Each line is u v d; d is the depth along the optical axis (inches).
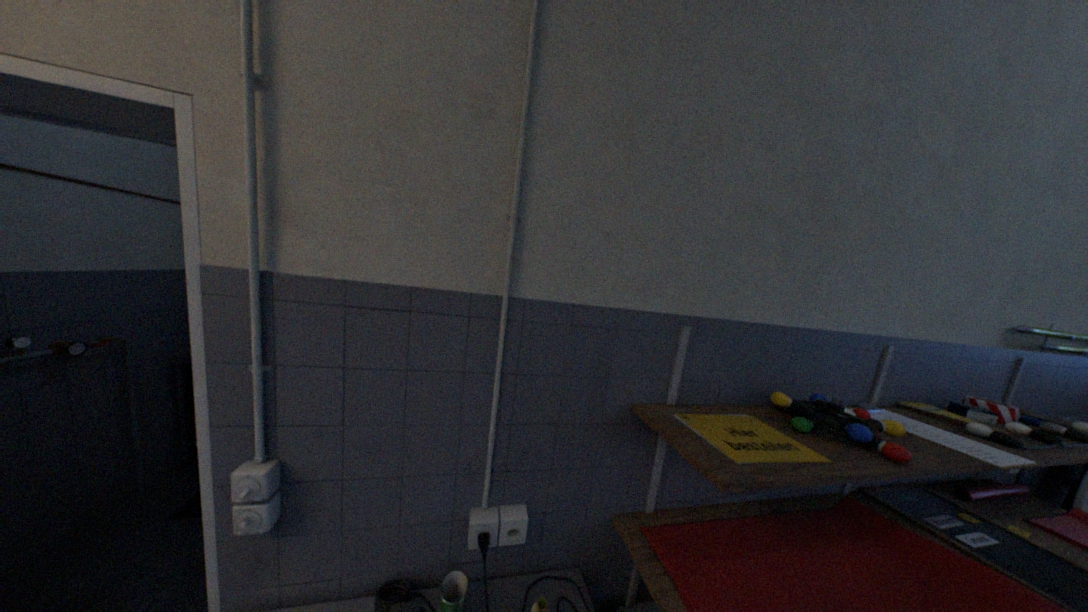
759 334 35.28
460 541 30.69
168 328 74.68
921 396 45.19
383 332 25.26
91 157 57.32
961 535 37.98
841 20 30.67
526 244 27.12
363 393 25.77
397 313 25.26
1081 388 56.98
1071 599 30.78
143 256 67.71
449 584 28.94
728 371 35.17
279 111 21.23
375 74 22.17
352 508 27.37
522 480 31.14
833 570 30.65
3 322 48.22
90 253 58.37
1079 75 41.02
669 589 26.84
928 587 29.37
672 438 25.92
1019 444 33.20
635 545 30.94
